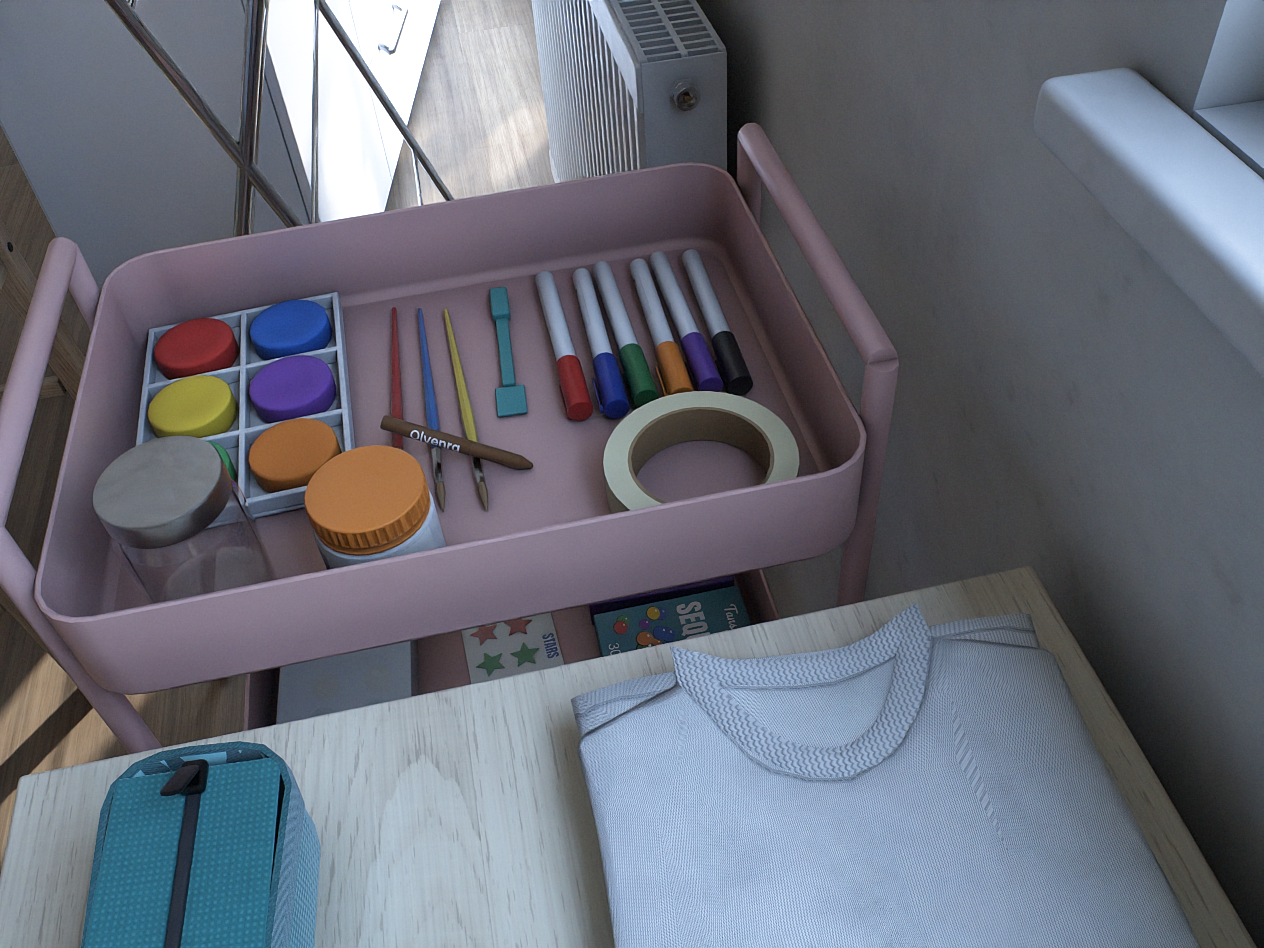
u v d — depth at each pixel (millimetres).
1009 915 384
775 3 821
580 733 449
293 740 482
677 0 941
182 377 667
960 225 582
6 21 1428
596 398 654
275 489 600
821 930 384
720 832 411
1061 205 478
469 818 452
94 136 1553
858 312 535
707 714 451
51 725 1340
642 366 649
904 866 400
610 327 701
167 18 1434
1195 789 458
